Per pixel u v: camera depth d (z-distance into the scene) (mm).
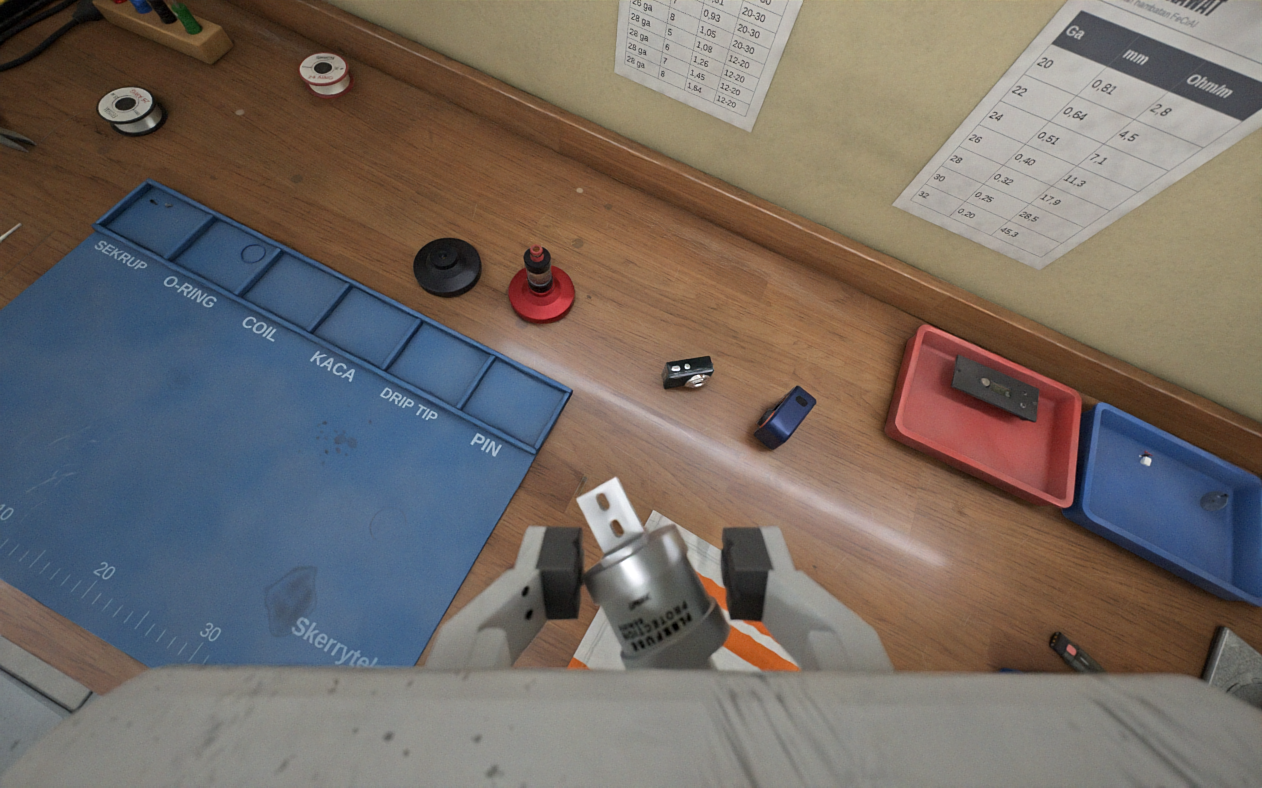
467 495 422
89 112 532
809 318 529
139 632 363
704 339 506
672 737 73
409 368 459
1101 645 433
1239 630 451
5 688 1006
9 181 491
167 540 387
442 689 81
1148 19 286
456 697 79
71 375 426
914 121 391
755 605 120
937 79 360
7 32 554
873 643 95
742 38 395
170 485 402
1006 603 438
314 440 426
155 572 378
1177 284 406
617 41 445
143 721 77
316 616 378
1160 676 81
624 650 120
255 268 481
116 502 393
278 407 434
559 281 498
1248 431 475
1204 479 502
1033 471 486
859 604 425
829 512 452
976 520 464
